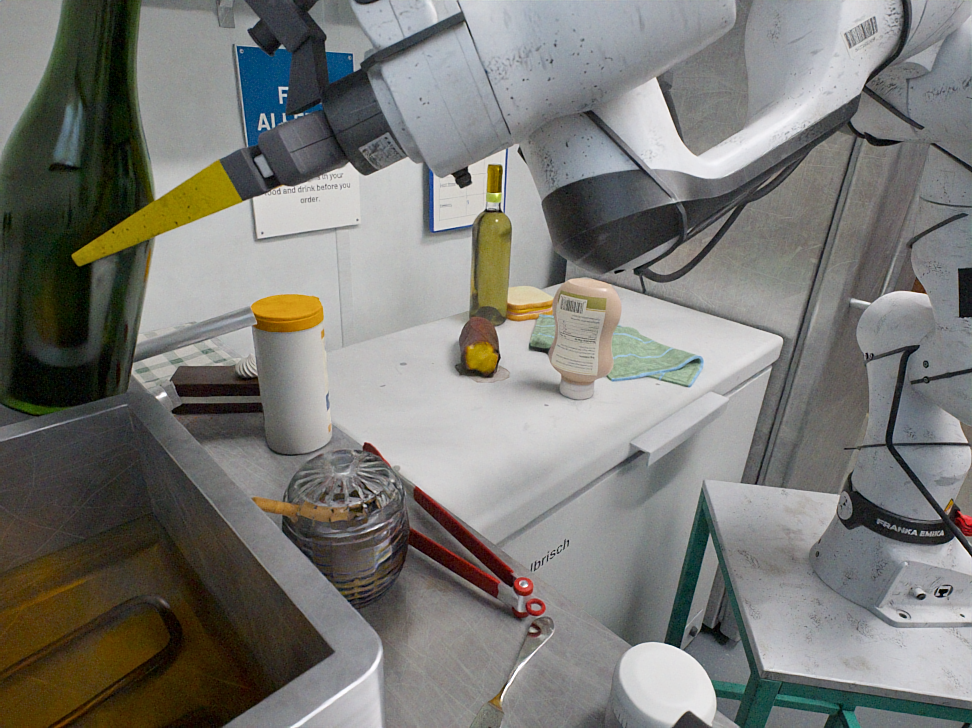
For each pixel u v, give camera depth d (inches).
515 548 29.17
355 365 39.36
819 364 46.54
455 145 12.29
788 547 35.09
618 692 14.61
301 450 26.50
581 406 35.68
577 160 14.38
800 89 16.43
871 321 30.36
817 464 57.03
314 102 13.06
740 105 45.58
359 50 41.89
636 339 42.52
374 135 12.56
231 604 12.52
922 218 25.29
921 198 25.32
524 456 30.72
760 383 47.14
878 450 29.61
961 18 18.48
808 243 44.76
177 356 34.48
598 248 14.84
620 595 41.32
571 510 31.95
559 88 11.87
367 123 12.42
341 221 44.97
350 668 8.43
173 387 27.67
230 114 37.46
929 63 19.81
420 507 23.75
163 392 27.18
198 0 34.26
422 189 49.67
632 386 38.30
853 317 47.46
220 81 36.45
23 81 30.21
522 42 11.25
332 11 39.60
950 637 29.73
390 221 48.52
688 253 51.81
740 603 31.44
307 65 12.46
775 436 51.12
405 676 17.08
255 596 11.01
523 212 59.13
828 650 28.74
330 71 40.56
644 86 14.34
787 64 16.96
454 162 12.78
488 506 27.04
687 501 44.47
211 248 39.40
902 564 29.61
